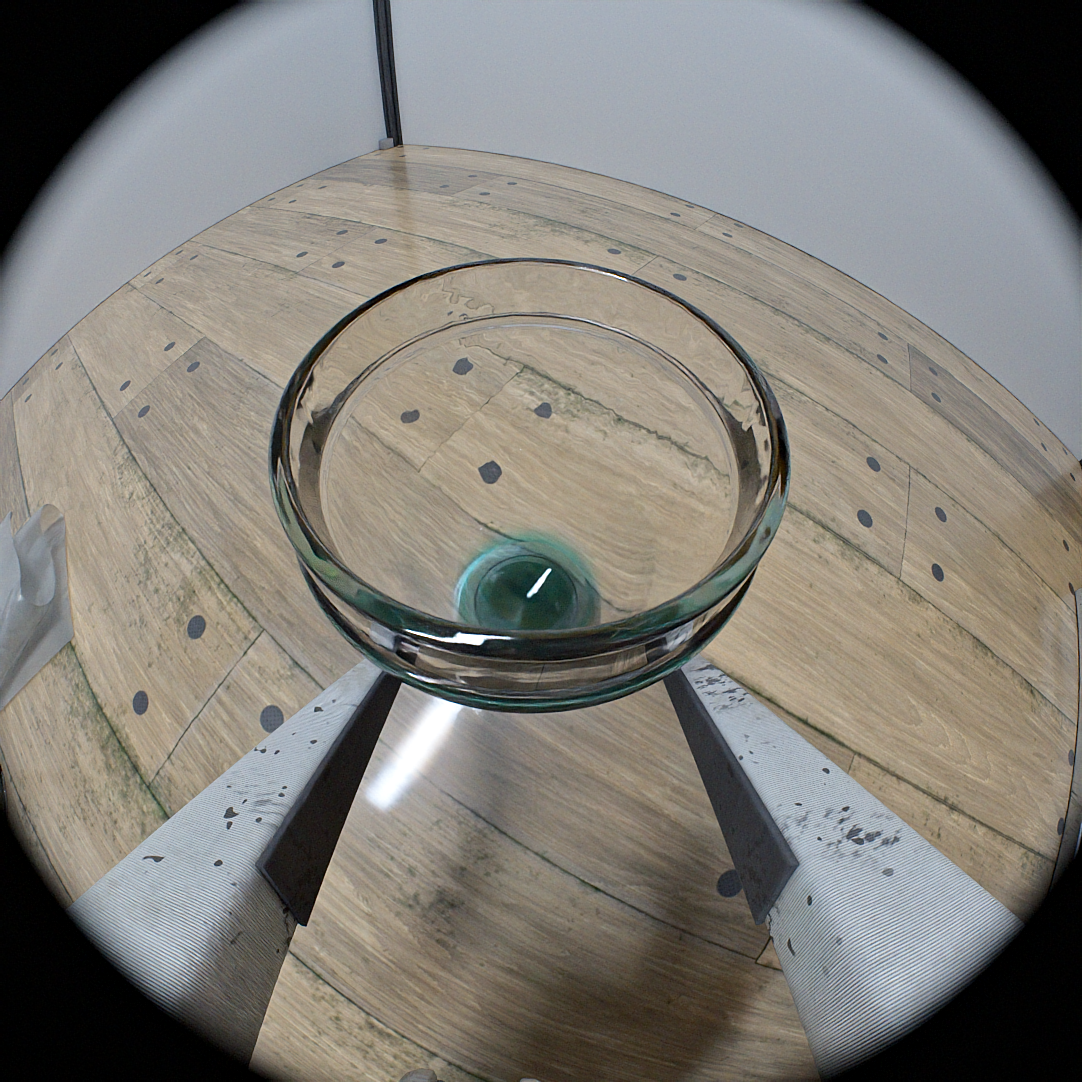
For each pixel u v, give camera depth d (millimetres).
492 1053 89
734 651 175
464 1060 86
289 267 313
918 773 146
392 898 120
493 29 323
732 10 209
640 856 134
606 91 353
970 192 219
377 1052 83
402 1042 88
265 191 426
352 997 96
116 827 109
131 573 170
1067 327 224
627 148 407
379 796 139
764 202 376
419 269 304
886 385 281
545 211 374
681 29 251
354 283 294
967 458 253
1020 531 223
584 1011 101
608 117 382
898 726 158
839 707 163
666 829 140
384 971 104
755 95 280
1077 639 179
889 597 191
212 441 213
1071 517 241
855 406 261
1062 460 284
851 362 288
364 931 112
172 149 273
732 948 114
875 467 234
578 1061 88
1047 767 137
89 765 120
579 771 150
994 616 187
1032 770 138
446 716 157
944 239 274
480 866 130
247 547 183
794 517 210
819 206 341
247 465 206
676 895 126
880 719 160
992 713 158
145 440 213
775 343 286
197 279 315
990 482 244
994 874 112
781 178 342
